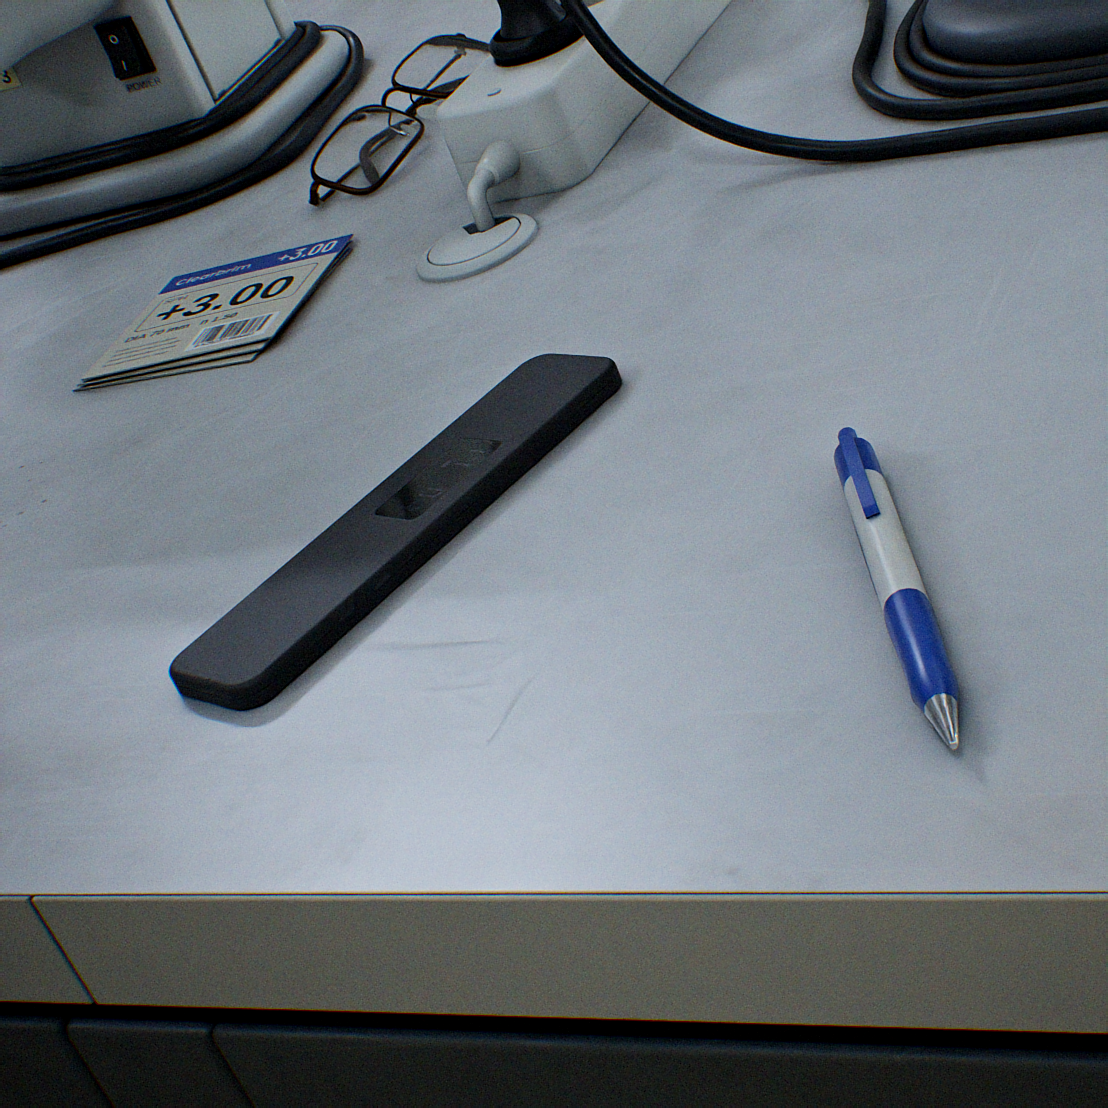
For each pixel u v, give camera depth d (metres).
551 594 0.551
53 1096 0.570
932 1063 0.438
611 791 0.469
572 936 0.448
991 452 0.536
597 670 0.513
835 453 0.544
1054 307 0.591
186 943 0.500
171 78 0.968
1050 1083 0.428
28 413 0.802
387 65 1.050
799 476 0.559
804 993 0.432
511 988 0.466
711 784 0.458
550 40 0.827
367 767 0.511
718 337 0.650
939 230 0.661
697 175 0.774
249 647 0.566
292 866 0.486
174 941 0.501
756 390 0.611
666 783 0.464
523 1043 0.484
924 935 0.411
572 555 0.565
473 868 0.462
